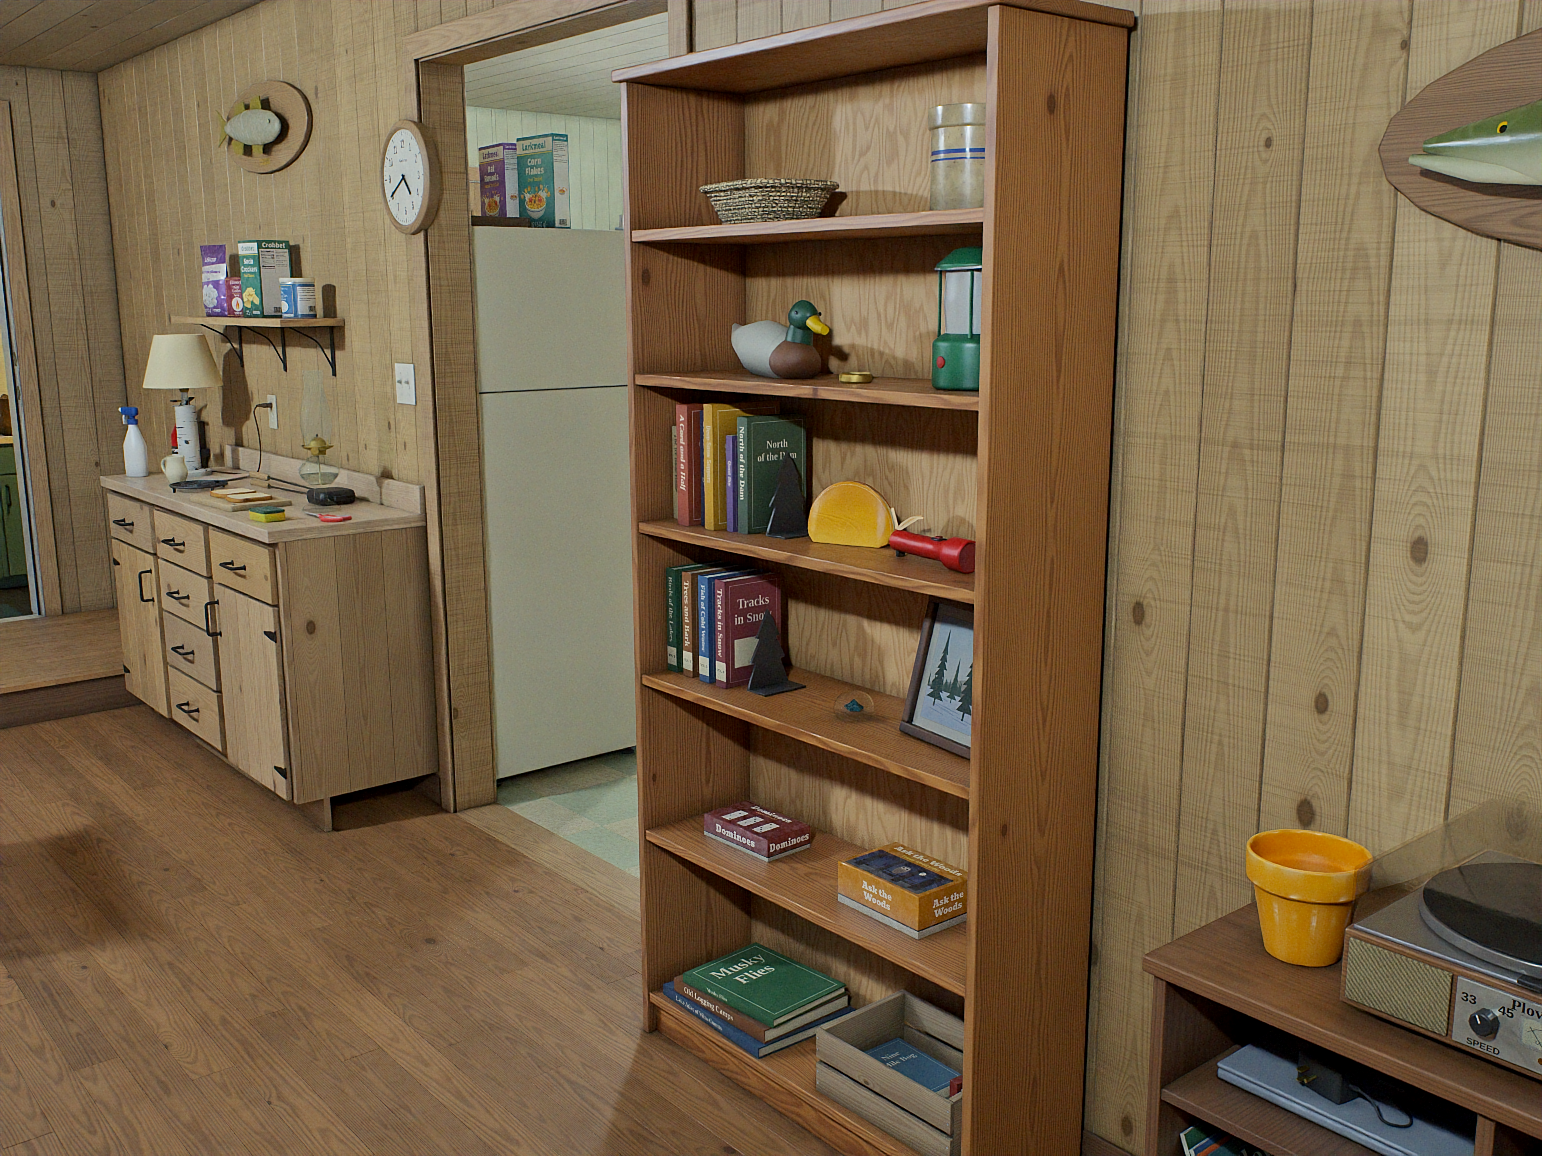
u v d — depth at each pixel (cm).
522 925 341.7
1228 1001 162.8
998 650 208.1
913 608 254.4
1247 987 163.3
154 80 537.0
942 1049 258.3
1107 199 208.8
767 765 293.5
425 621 412.1
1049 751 219.5
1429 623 185.4
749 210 243.0
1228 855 213.8
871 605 262.9
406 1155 250.4
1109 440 217.6
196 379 482.7
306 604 388.4
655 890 287.0
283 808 420.9
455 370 395.1
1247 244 198.4
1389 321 184.3
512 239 410.7
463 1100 267.4
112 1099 268.3
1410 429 184.0
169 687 473.3
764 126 268.6
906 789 262.0
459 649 408.8
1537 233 167.0
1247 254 198.6
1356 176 185.2
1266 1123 166.2
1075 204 204.4
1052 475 210.1
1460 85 171.5
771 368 246.1
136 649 492.4
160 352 480.8
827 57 230.3
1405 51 178.4
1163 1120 175.3
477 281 405.6
